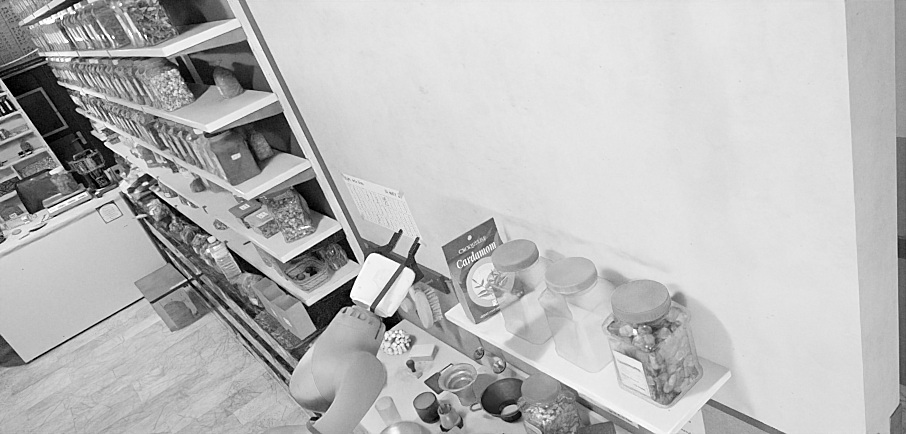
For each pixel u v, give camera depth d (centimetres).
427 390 227.7
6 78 745.0
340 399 111.1
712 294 117.9
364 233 251.2
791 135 88.1
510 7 116.8
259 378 408.9
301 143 241.2
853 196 86.2
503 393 203.2
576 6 104.7
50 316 529.5
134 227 552.9
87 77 403.8
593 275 129.0
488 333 158.4
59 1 315.9
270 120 263.4
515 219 157.0
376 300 122.6
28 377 507.5
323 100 208.4
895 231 97.0
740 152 96.0
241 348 447.0
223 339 465.3
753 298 110.6
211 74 293.1
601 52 106.0
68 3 360.8
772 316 109.5
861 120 82.6
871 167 87.3
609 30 102.2
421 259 219.8
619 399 127.5
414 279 128.0
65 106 791.1
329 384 113.3
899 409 114.6
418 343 253.2
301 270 275.1
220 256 303.9
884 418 111.9
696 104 97.3
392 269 125.8
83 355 511.3
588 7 102.9
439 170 173.3
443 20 134.5
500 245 161.2
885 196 92.1
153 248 565.6
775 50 83.2
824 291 98.4
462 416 205.9
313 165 245.6
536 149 134.6
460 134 154.6
